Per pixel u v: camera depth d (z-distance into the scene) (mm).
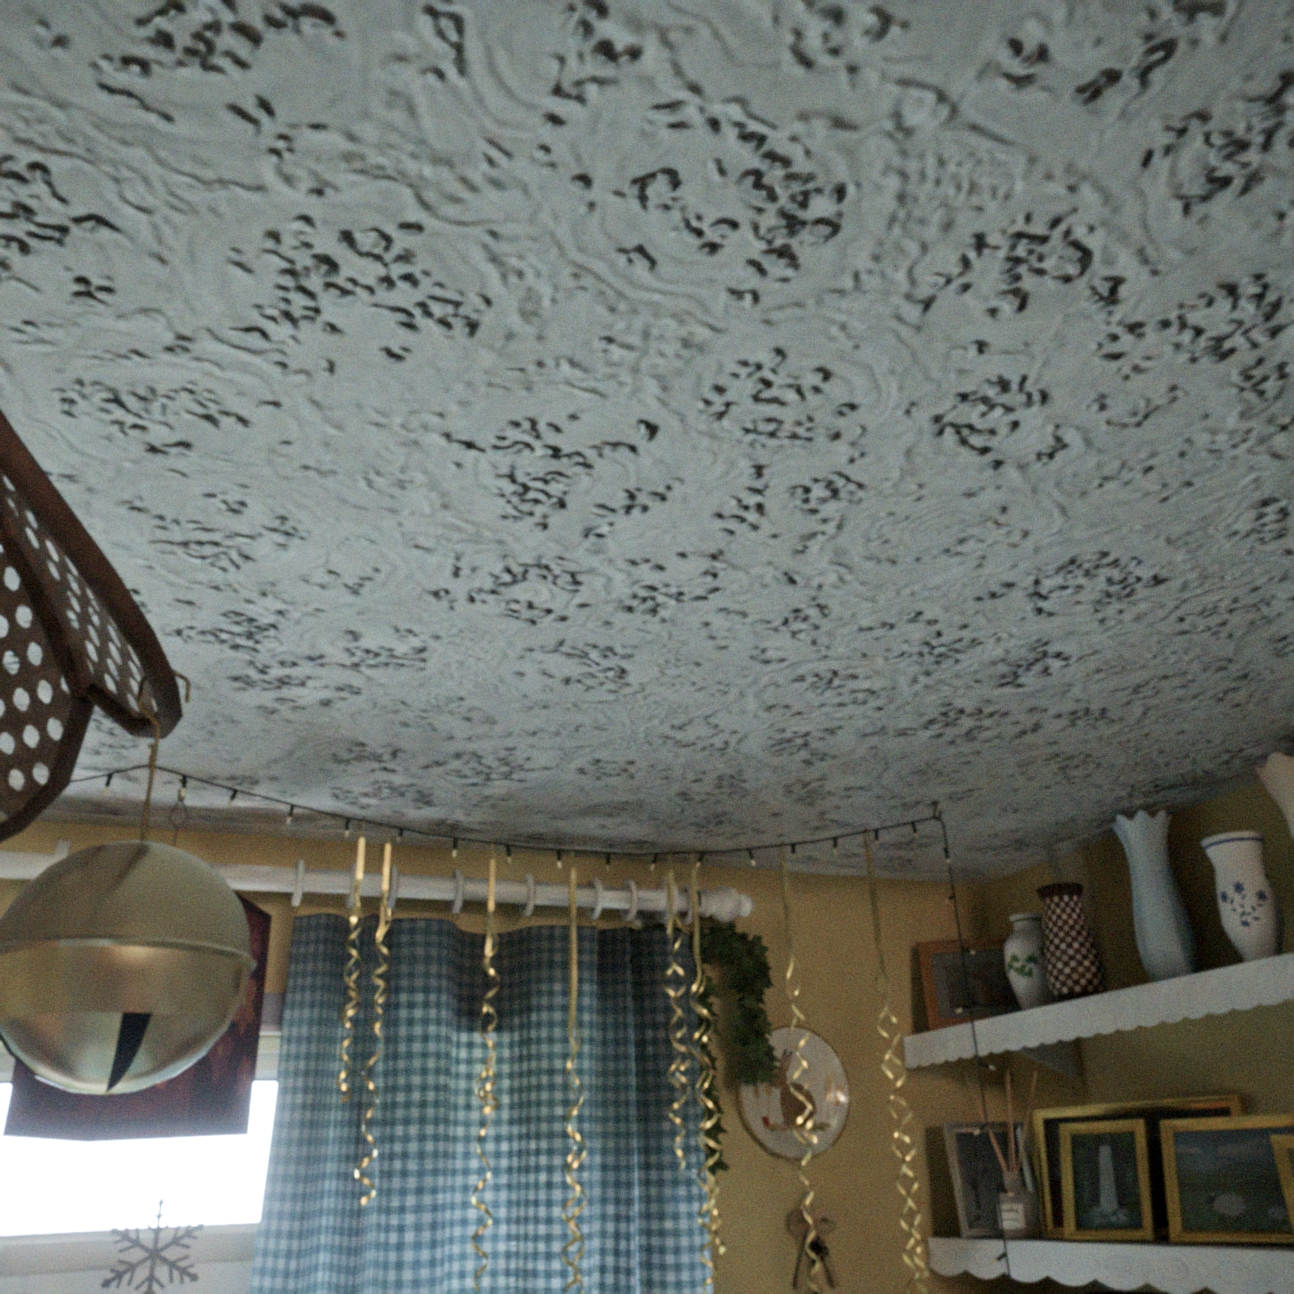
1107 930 1952
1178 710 1450
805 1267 1823
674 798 1708
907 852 2030
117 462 896
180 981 256
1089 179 675
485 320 765
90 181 653
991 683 1352
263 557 1034
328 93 606
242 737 1427
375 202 672
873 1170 1950
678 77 604
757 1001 1894
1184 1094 1771
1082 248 725
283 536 1003
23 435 862
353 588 1091
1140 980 1875
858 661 1282
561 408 852
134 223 681
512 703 1358
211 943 263
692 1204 1678
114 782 1560
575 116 623
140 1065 256
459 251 709
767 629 1201
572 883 1528
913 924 2167
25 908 257
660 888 1910
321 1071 1563
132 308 745
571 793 1670
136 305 743
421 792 1643
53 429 857
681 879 2029
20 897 263
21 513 373
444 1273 1598
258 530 992
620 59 593
